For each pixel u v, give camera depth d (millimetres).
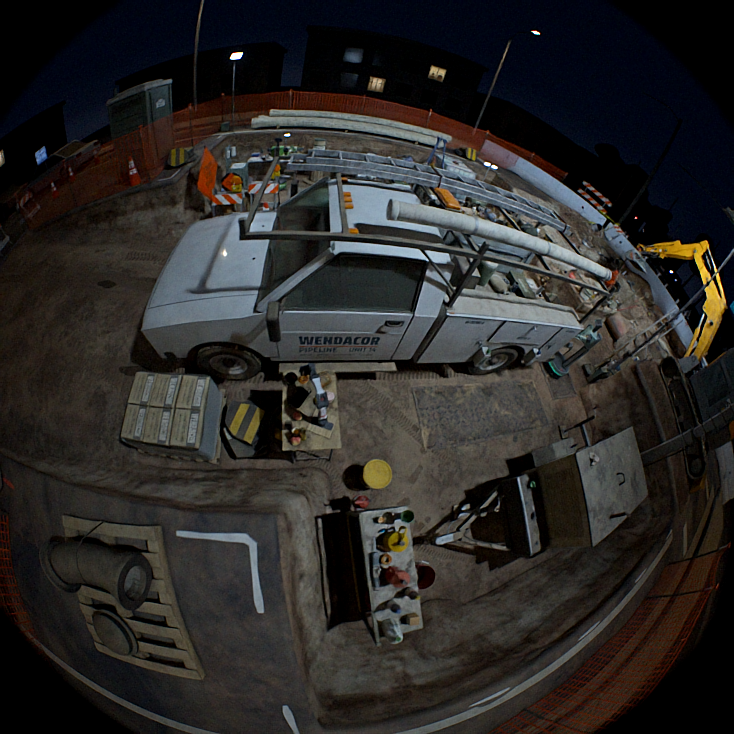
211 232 2654
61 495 981
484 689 823
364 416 3345
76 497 1044
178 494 1905
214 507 1670
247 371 3069
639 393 3176
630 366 3440
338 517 2660
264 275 2394
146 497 1595
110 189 2982
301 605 1634
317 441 2295
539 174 7679
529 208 2816
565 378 4432
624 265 6738
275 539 1395
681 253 2896
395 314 2475
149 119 2679
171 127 3569
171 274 2301
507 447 3462
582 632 1023
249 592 1153
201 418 2354
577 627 1121
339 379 3544
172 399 2364
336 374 3573
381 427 3311
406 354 3148
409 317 2533
